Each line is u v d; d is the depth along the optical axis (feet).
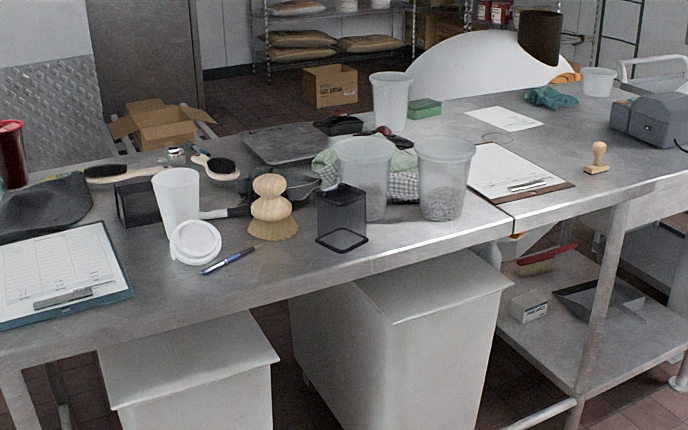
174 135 10.434
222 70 19.266
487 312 4.747
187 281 3.500
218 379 3.831
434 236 3.918
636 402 6.615
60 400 5.732
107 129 12.170
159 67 13.347
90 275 3.536
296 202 4.372
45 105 9.214
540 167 4.861
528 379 7.044
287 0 19.256
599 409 6.555
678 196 5.497
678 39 13.366
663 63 13.895
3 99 8.893
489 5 17.121
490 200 4.339
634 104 5.387
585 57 16.060
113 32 12.608
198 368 3.898
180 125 10.718
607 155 5.118
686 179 4.880
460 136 5.539
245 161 5.086
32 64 8.885
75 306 3.263
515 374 7.130
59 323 3.146
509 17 16.920
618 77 15.218
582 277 7.501
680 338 6.364
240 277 3.531
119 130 10.734
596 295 5.259
